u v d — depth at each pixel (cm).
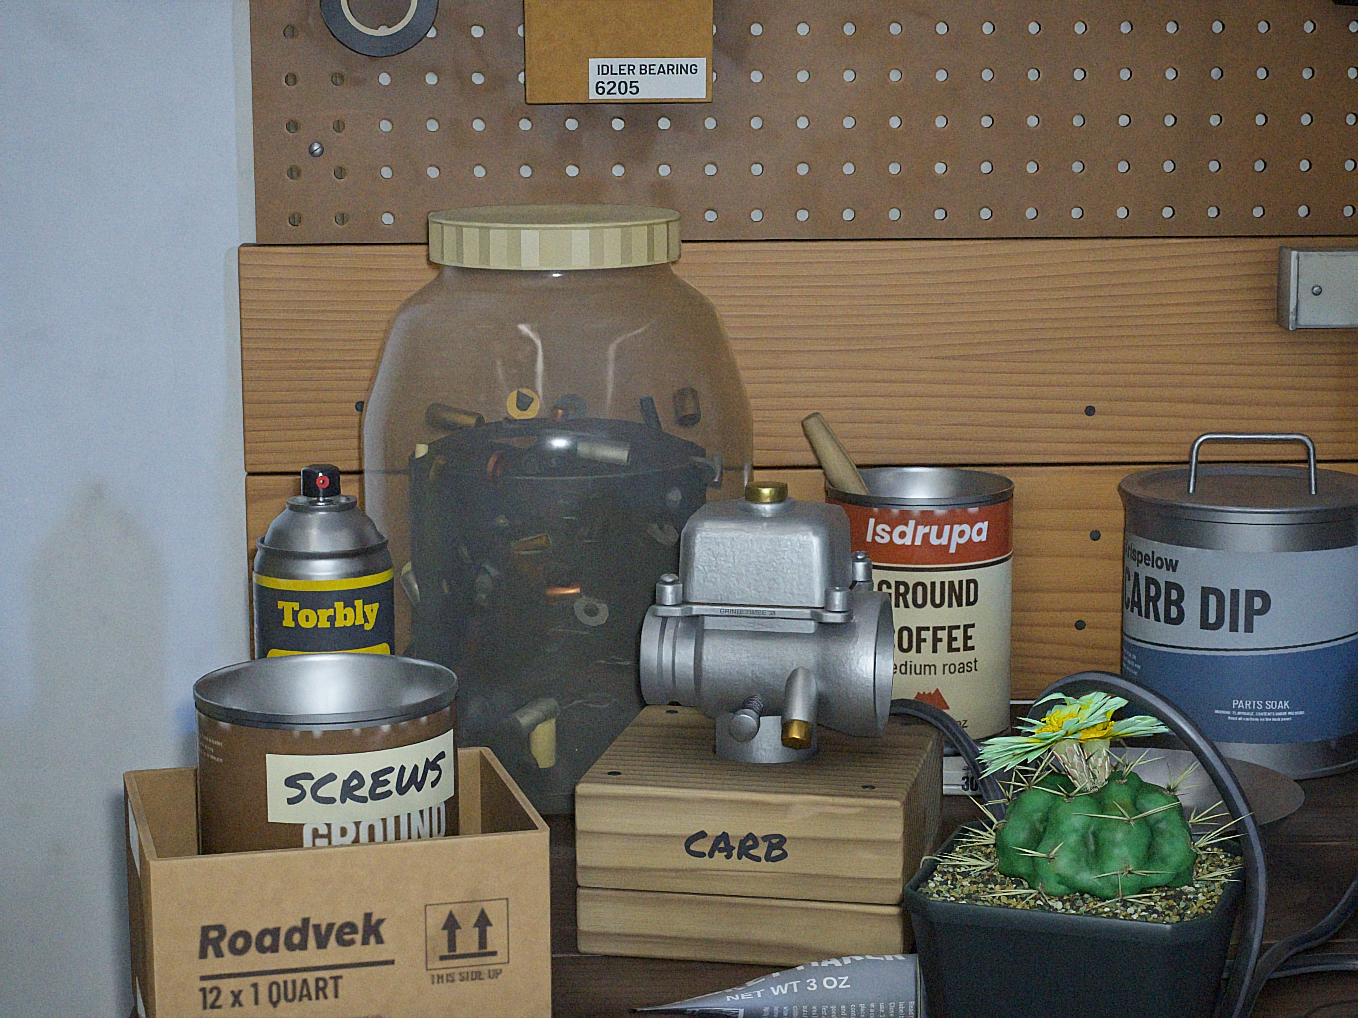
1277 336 167.8
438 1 160.5
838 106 164.4
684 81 159.8
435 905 111.6
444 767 114.3
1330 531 152.3
